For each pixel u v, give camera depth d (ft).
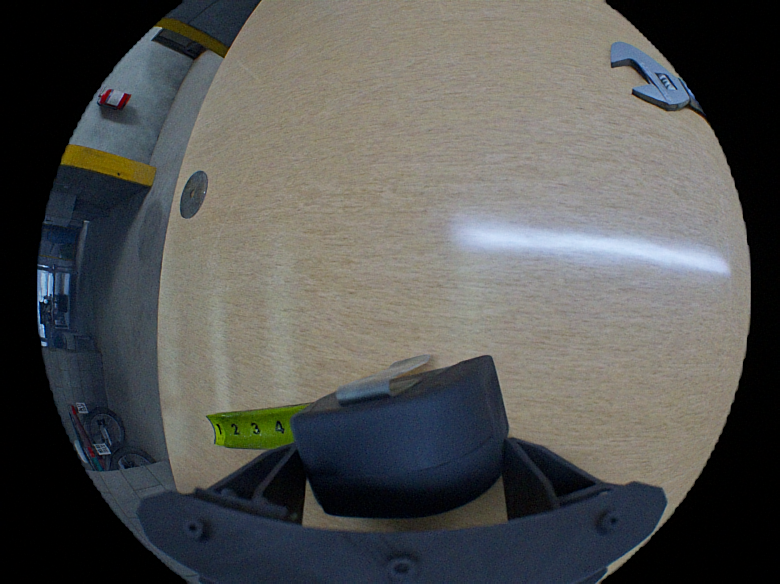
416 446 0.274
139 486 2.766
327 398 0.478
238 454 0.712
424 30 0.584
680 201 0.372
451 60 0.554
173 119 6.000
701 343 0.343
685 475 0.296
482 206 0.520
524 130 0.495
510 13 0.501
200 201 0.817
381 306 0.578
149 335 5.408
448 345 0.528
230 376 0.726
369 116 0.618
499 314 0.500
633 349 0.407
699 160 0.337
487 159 0.520
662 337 0.384
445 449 0.275
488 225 0.515
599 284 0.438
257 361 0.689
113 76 3.374
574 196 0.459
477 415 0.302
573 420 0.437
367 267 0.594
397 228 0.576
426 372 0.510
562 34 0.455
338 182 0.633
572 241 0.459
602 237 0.439
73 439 4.484
